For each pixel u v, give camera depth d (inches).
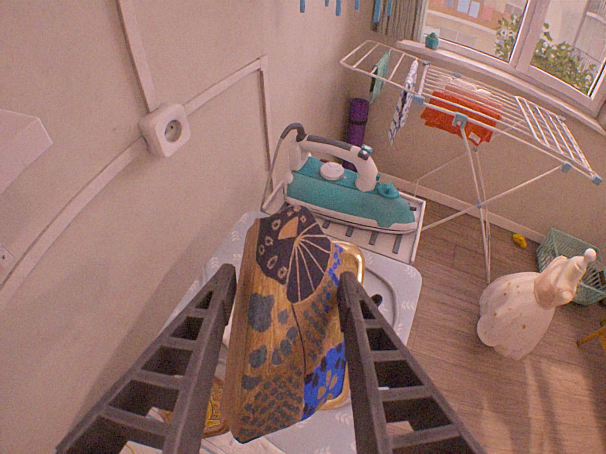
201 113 20.29
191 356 2.56
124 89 12.88
